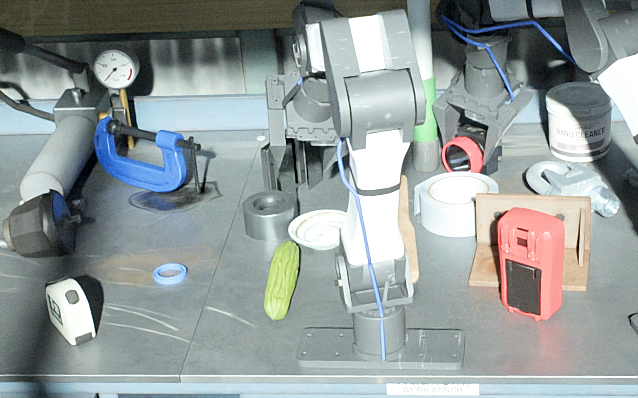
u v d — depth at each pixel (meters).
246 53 2.235
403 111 1.430
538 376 1.617
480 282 1.795
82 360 1.720
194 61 2.307
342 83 1.423
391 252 1.597
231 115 2.267
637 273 1.797
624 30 1.671
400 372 1.645
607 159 2.086
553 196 1.820
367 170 1.490
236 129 2.278
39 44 2.342
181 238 1.973
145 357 1.715
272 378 1.661
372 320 1.628
